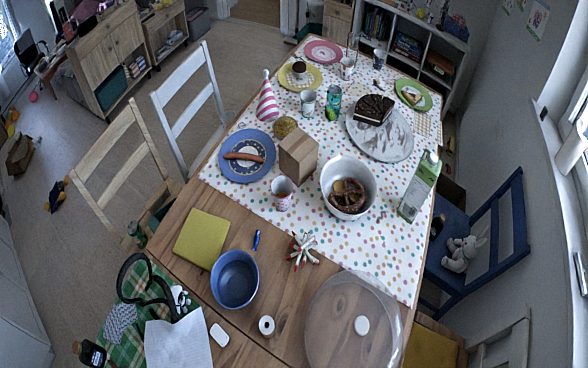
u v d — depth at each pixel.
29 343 0.976
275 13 3.176
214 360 0.657
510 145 1.020
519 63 0.960
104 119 2.264
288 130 0.975
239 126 1.032
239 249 0.730
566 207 0.498
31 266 1.505
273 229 0.831
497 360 0.663
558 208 0.513
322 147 0.984
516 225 0.773
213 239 0.799
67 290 1.452
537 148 0.737
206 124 2.133
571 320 0.348
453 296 1.099
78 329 1.341
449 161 2.018
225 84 2.387
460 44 1.578
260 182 0.909
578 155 0.472
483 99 1.557
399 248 0.805
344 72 1.150
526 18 0.836
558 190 0.527
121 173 1.039
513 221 0.802
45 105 2.637
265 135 0.991
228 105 2.231
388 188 0.908
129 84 2.317
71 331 1.327
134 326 0.681
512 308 0.716
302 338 0.680
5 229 1.456
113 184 1.015
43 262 1.532
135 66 2.288
